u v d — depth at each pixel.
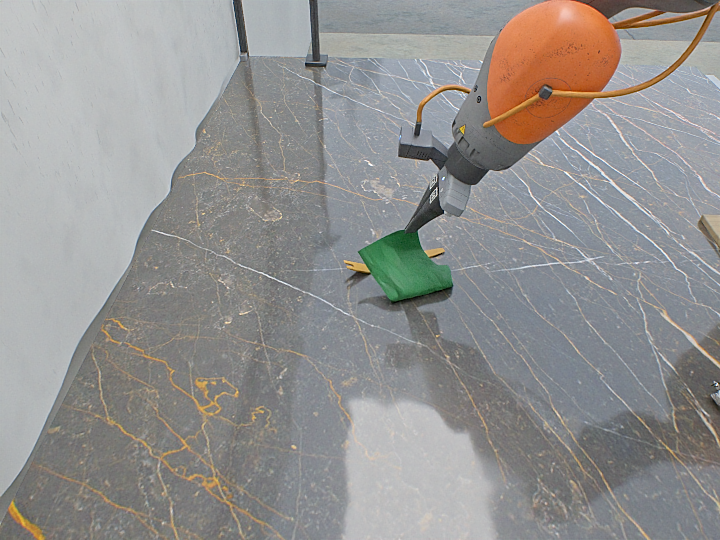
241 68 1.424
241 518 0.557
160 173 0.954
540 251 0.876
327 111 1.240
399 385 0.682
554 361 0.711
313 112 1.236
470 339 0.738
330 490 0.580
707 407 0.658
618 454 0.612
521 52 0.545
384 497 0.575
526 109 0.572
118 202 0.826
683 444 0.621
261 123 1.196
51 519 0.554
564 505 0.569
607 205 0.973
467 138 0.632
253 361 0.708
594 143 1.139
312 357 0.714
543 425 0.640
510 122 0.590
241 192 0.996
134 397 0.666
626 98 1.305
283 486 0.583
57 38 0.659
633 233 0.913
